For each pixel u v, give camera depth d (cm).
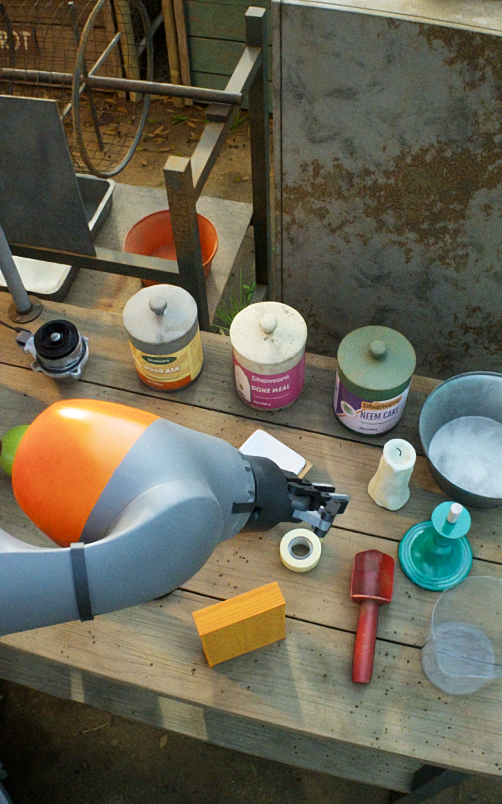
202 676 97.7
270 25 247.0
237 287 237.2
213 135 133.5
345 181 112.8
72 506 58.2
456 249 118.0
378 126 103.1
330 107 102.6
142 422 61.3
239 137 275.0
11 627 55.0
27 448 60.0
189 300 113.3
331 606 102.3
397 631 100.2
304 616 101.6
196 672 98.0
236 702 95.8
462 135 100.5
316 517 76.2
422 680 96.6
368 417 110.8
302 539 105.6
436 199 110.9
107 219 188.1
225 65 264.8
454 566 103.3
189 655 99.2
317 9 90.7
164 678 97.6
